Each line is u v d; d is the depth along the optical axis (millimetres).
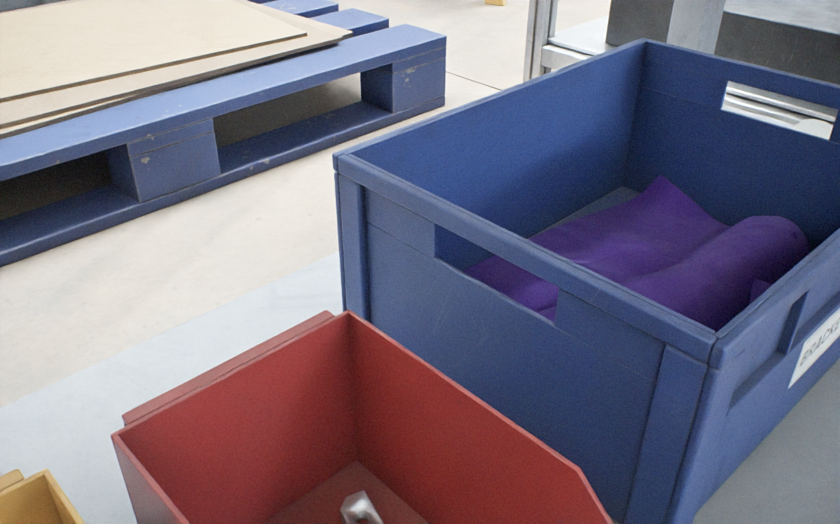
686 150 762
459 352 523
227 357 614
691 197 777
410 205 491
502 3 2199
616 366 416
